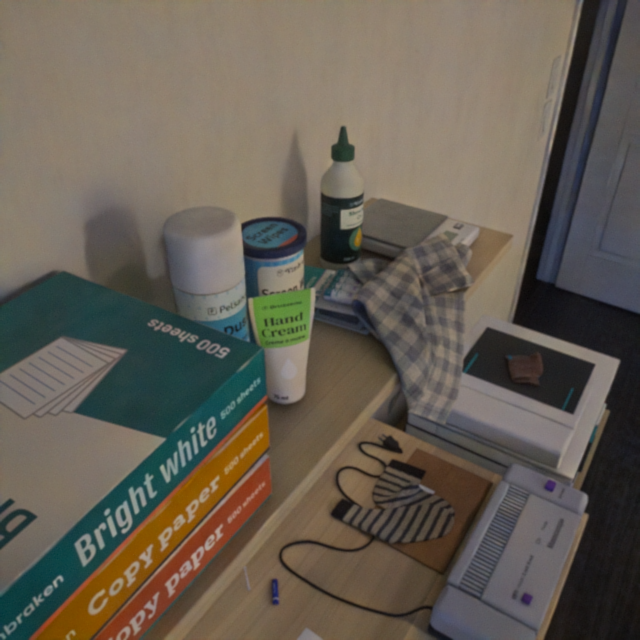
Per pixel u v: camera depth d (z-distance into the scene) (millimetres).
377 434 1309
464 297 758
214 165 677
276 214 811
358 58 855
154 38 551
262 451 488
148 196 609
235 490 466
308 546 1085
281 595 1008
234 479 462
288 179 808
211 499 442
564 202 2987
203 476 422
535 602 918
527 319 2973
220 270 503
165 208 635
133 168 581
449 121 1219
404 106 1027
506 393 1306
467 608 911
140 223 612
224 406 421
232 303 529
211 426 414
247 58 664
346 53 825
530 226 2175
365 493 1181
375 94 930
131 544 373
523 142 1752
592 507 2064
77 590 339
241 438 452
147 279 647
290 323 566
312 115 806
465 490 1181
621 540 1956
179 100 601
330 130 855
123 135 558
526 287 3211
